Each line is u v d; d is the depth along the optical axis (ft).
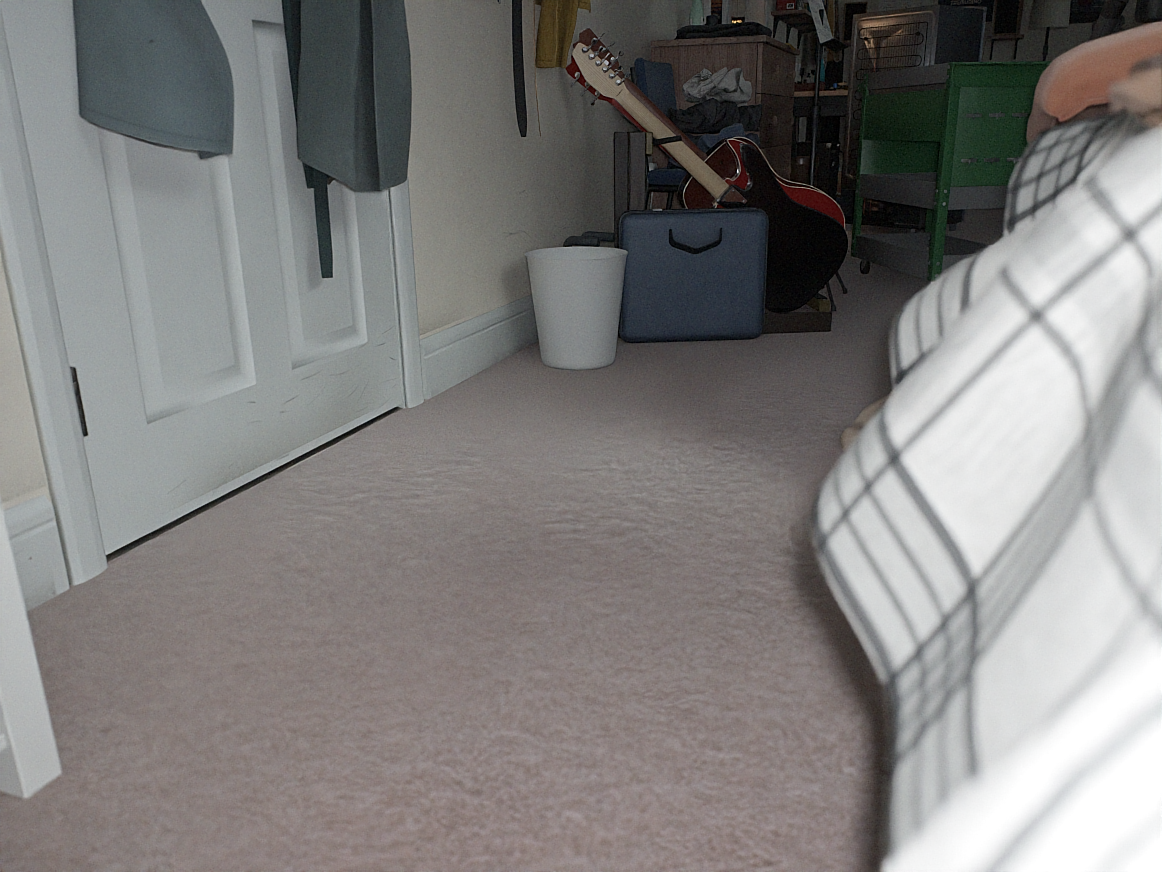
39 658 3.722
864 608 1.547
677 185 11.091
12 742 2.867
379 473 5.668
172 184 4.708
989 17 24.491
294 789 2.960
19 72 3.880
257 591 4.234
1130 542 0.880
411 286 6.799
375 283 6.473
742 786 2.937
